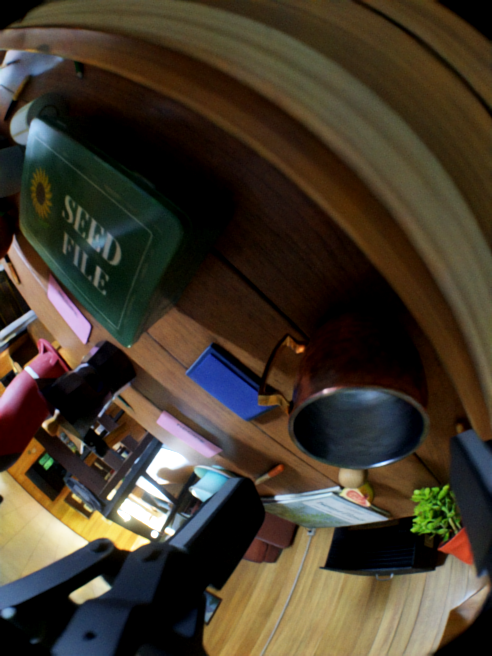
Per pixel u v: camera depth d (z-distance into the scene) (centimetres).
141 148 15.1
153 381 35.7
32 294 41.3
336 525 43.7
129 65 6.4
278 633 85.5
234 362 25.7
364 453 14.4
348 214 7.9
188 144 15.4
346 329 13.6
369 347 11.6
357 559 79.9
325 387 11.4
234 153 14.9
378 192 5.6
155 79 6.8
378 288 16.3
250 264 19.4
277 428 30.2
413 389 9.8
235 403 28.4
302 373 14.0
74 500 386.6
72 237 15.1
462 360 8.5
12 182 20.0
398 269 8.1
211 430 37.2
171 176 14.5
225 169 15.8
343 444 15.8
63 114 15.5
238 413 29.4
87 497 107.2
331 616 81.2
